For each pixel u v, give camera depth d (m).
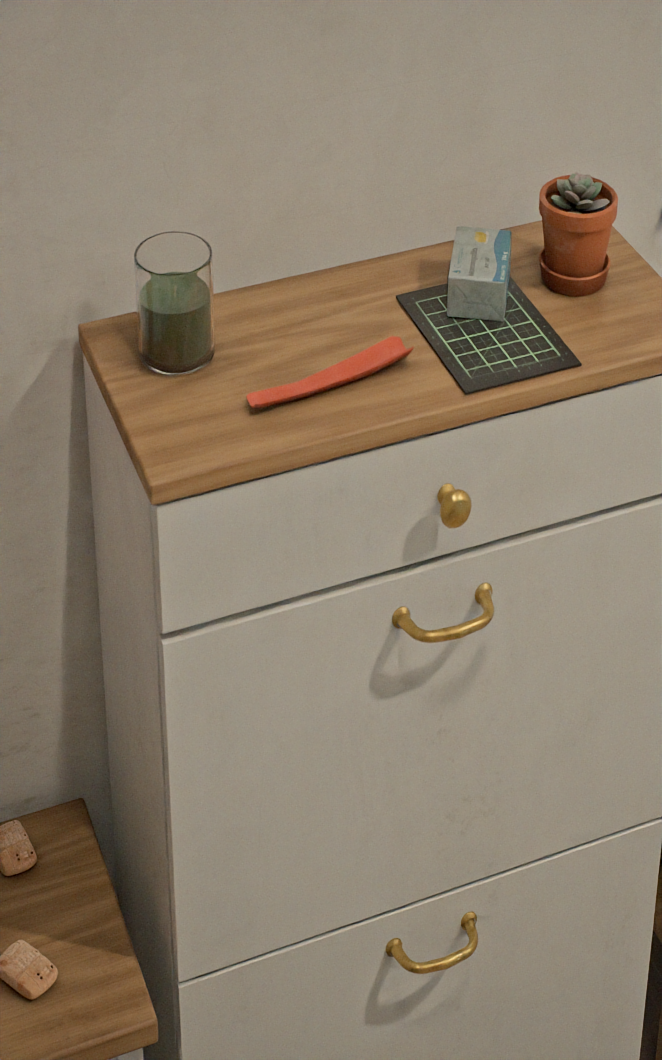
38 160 1.841
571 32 2.014
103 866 2.080
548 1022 2.238
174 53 1.849
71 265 1.902
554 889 2.143
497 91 2.009
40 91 1.812
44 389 1.949
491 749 2.011
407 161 2.002
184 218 1.928
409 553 1.854
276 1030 2.064
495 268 1.906
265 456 1.735
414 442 1.799
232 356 1.865
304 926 2.014
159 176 1.898
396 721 1.941
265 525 1.772
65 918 2.022
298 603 1.831
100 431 1.905
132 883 2.142
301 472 1.763
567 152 2.076
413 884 2.051
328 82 1.927
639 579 1.990
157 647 1.808
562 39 2.013
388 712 1.932
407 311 1.924
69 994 1.943
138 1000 1.937
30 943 1.996
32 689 2.101
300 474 1.763
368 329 1.903
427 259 2.013
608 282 1.974
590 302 1.943
